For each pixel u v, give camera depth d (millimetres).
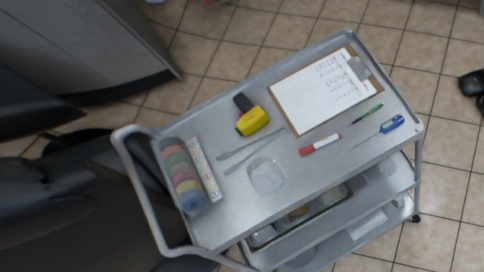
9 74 1651
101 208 970
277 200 1015
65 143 1861
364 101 1097
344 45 1157
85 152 1489
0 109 1596
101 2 1757
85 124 2074
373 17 2258
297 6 2302
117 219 1033
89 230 1002
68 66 1879
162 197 1194
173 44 2232
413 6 2279
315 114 1084
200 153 1048
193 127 1087
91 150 1493
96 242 1050
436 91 2094
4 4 1723
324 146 1058
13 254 960
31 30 1777
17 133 1638
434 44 2188
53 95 1639
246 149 1061
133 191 997
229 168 1019
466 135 2014
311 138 1066
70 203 904
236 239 983
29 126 1637
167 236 1342
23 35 1787
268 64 2173
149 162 1545
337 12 2277
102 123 2078
